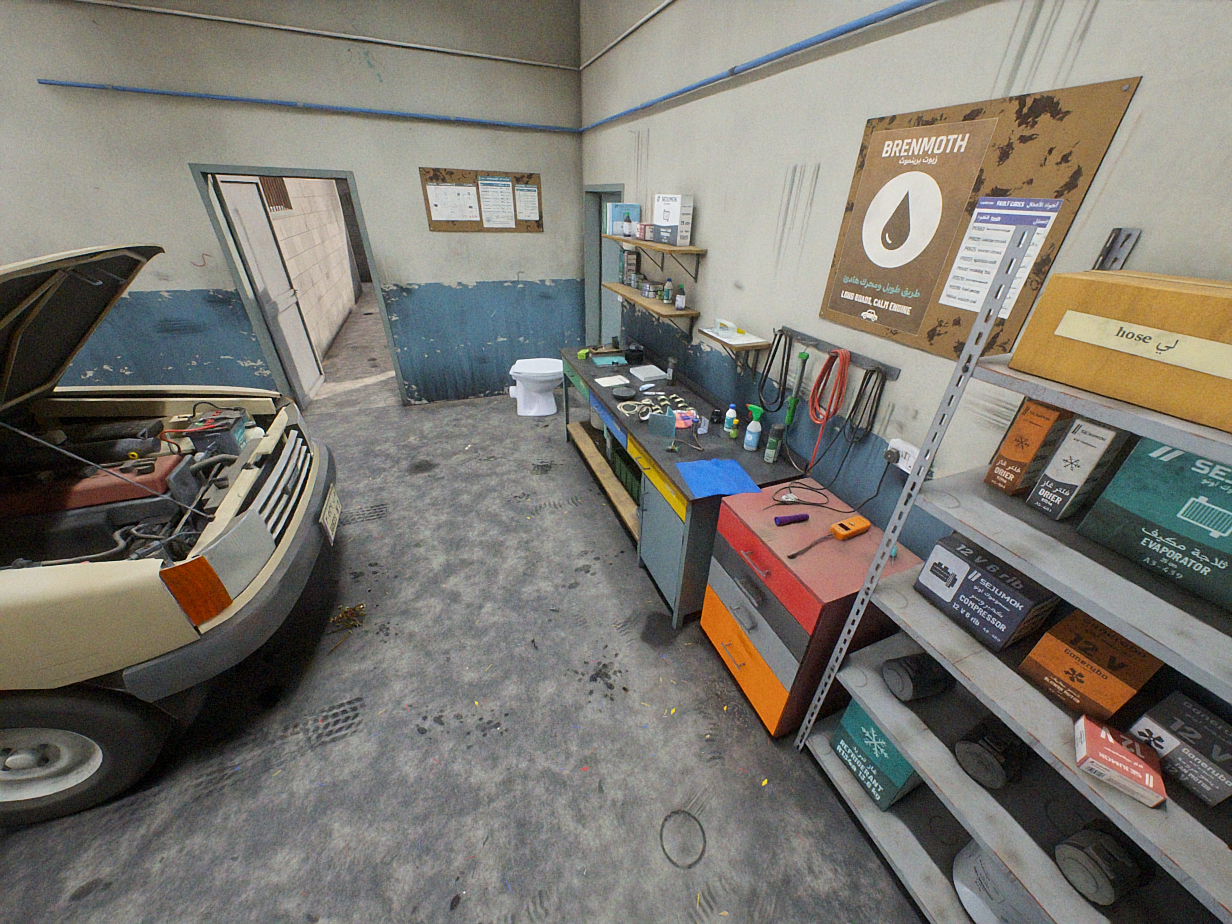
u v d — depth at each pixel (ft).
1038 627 4.047
